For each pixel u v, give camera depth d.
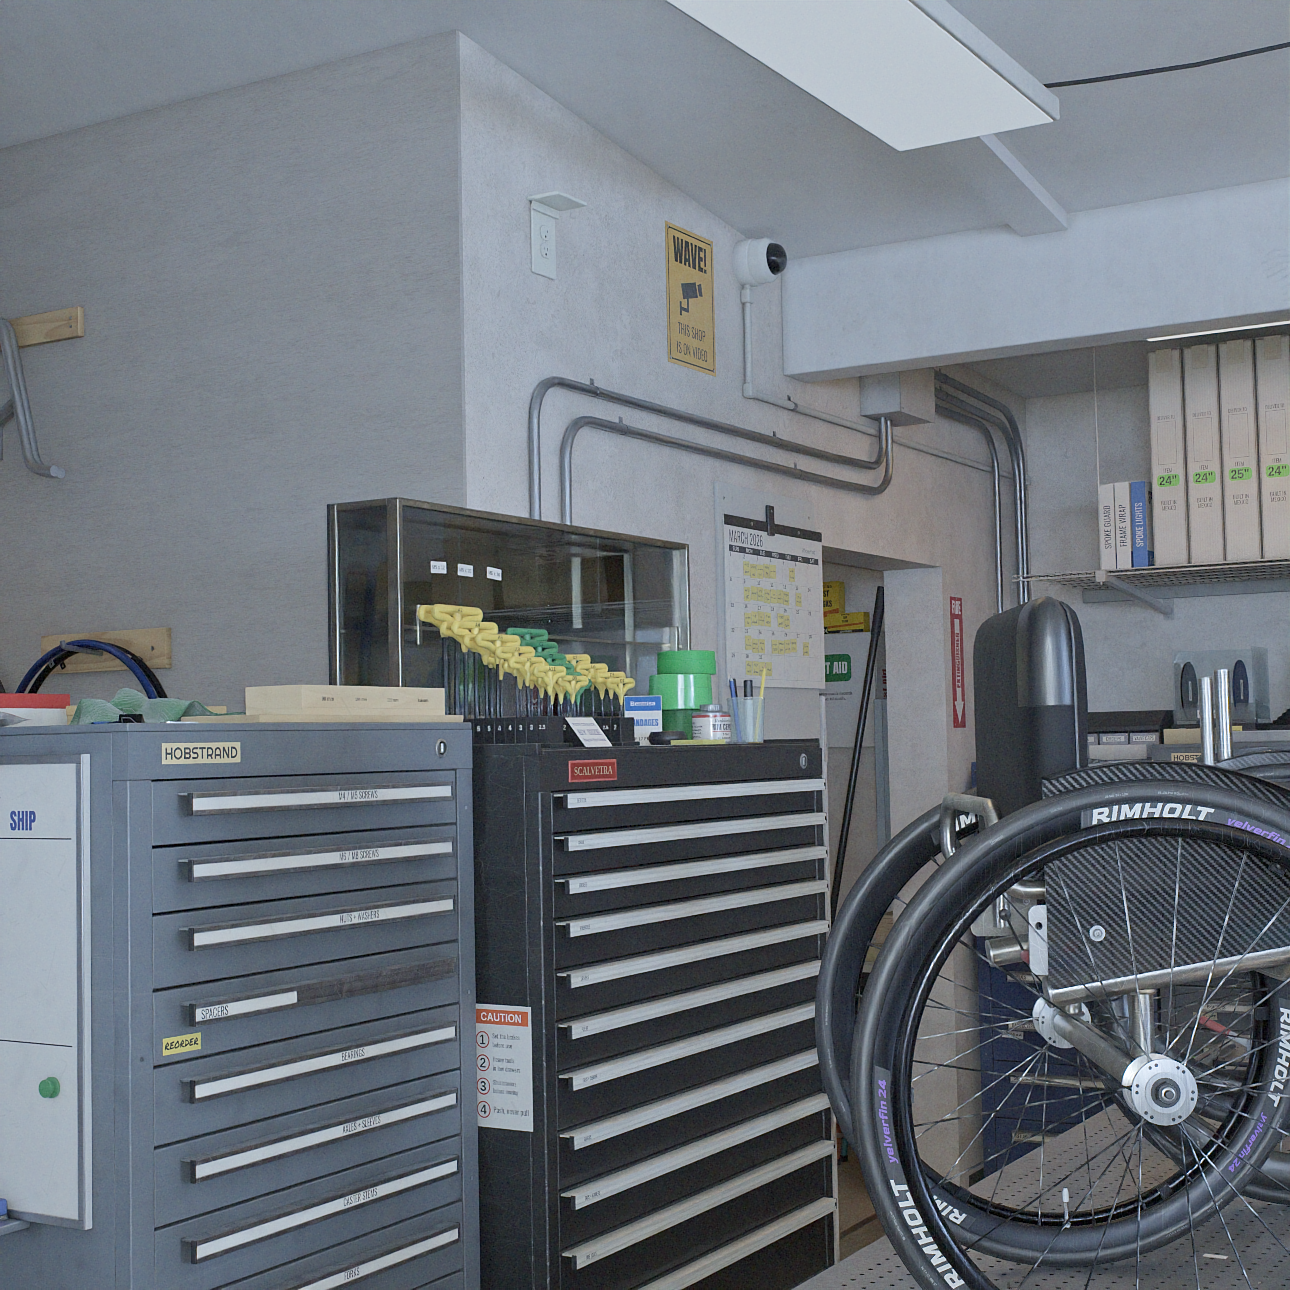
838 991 2.272
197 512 4.189
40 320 4.443
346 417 3.979
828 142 4.336
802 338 5.058
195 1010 2.521
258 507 4.097
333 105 4.029
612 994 3.245
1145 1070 1.796
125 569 4.297
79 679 4.361
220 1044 2.600
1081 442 6.641
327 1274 2.724
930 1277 1.791
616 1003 3.254
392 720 2.966
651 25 3.818
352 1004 2.842
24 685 4.334
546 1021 3.066
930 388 5.635
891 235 4.881
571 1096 3.122
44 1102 2.516
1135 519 5.860
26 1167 2.529
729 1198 3.506
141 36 3.957
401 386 3.907
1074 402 6.659
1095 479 6.610
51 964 2.519
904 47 3.349
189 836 2.568
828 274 5.025
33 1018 2.533
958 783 6.034
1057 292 4.699
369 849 2.852
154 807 2.515
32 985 2.536
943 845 2.225
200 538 4.182
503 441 3.945
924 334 4.878
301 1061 2.698
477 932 3.134
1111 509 5.900
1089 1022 2.256
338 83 4.024
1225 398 5.701
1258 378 5.658
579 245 4.236
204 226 4.209
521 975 3.086
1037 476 6.719
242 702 4.101
